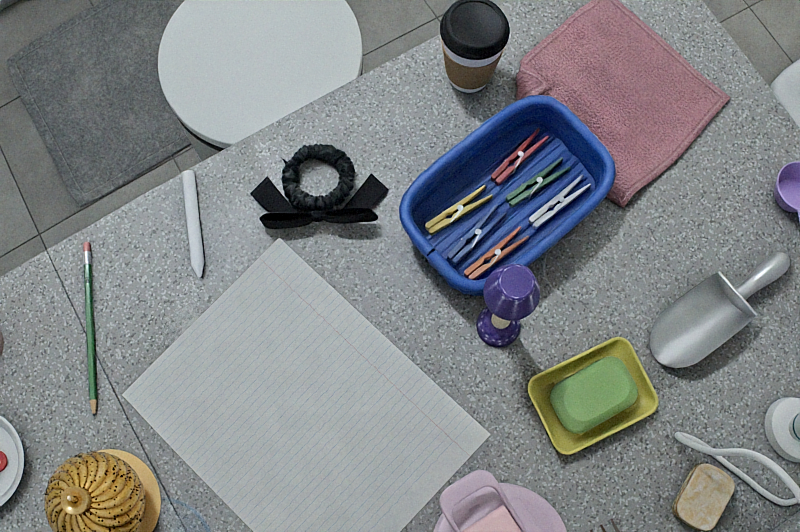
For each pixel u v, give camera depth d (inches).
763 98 35.43
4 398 32.15
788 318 32.89
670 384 32.24
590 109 34.72
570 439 31.57
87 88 74.42
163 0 76.77
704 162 34.64
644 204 34.16
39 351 32.64
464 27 31.58
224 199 34.26
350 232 33.88
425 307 33.08
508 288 26.51
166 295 33.23
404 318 32.97
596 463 31.48
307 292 33.22
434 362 32.52
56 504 28.09
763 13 76.70
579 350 32.61
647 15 36.47
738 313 32.56
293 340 32.70
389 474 31.39
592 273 33.41
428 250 31.40
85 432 31.82
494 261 32.88
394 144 34.85
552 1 36.64
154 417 31.93
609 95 35.28
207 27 49.53
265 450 31.64
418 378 32.32
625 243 33.73
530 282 26.55
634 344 32.66
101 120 73.58
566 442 31.50
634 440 31.69
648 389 31.74
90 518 27.86
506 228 33.63
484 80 34.13
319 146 34.23
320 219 33.29
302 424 31.89
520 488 23.65
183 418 31.92
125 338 32.78
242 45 49.12
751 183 34.40
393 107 35.29
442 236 33.60
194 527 30.90
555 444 31.06
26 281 33.39
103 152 72.79
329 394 32.18
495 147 34.48
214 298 33.19
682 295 33.16
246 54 48.95
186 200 33.75
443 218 33.42
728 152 34.76
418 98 35.40
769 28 76.27
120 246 33.76
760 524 30.80
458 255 32.98
